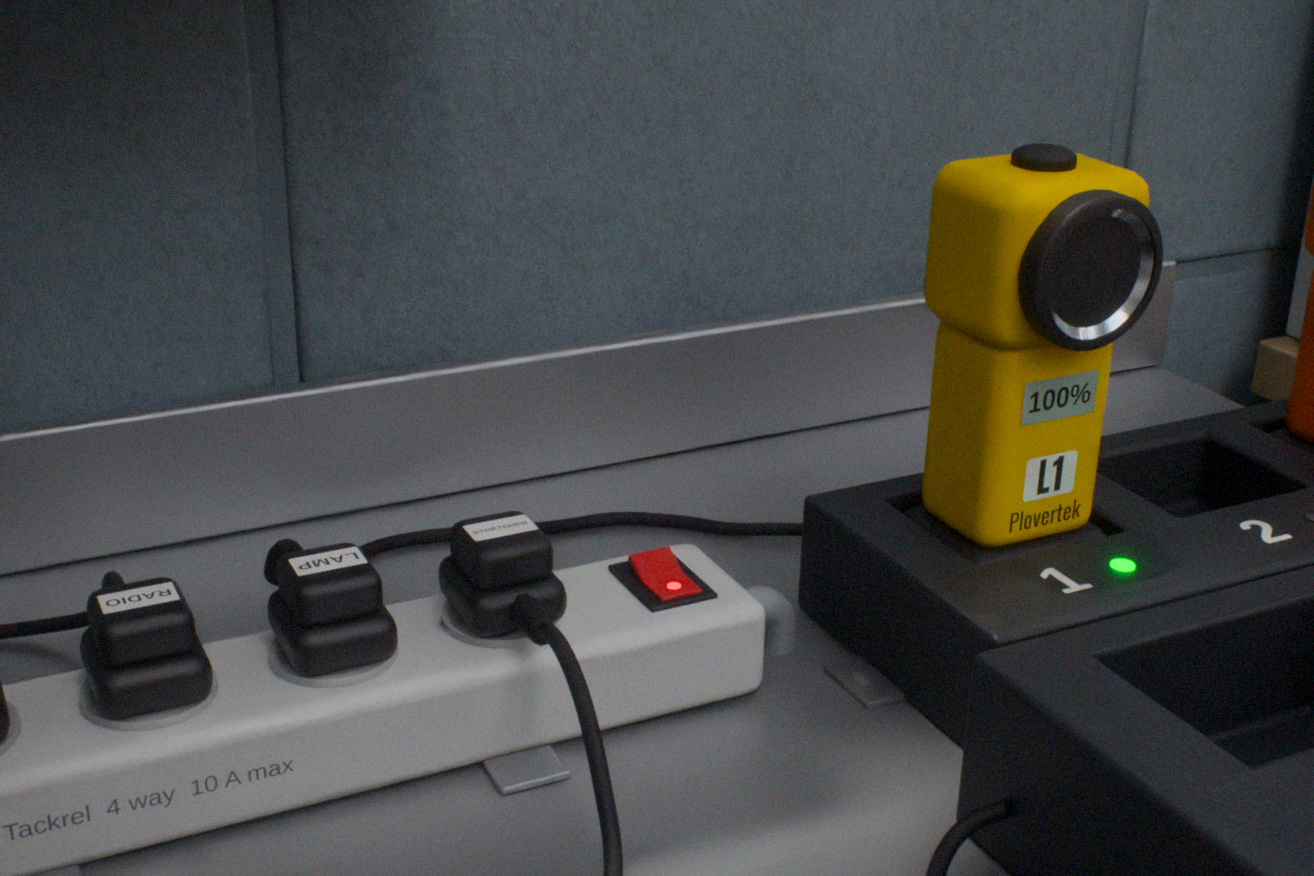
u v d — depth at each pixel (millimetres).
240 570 666
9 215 641
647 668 558
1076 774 459
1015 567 577
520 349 761
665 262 779
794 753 554
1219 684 530
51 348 666
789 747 557
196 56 651
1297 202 952
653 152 755
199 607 638
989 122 834
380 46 682
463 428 725
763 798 530
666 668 562
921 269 848
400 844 505
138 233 665
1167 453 687
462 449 728
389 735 521
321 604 510
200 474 678
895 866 500
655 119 750
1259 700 542
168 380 693
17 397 667
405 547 688
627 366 751
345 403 695
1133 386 875
